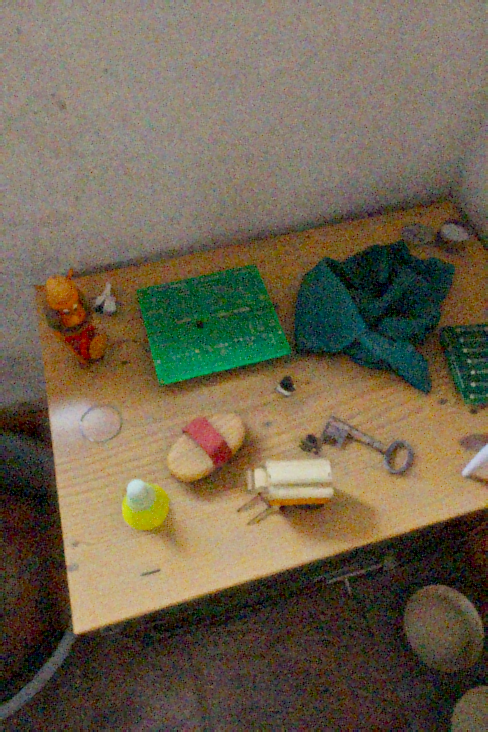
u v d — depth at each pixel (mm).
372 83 785
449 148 941
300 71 736
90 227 859
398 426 775
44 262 894
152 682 1147
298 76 741
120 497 716
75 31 614
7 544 1211
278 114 783
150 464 740
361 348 802
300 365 827
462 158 972
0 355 1066
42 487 1311
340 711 1124
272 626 1206
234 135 792
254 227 967
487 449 658
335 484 729
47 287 674
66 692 1136
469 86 840
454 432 771
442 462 747
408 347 771
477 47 785
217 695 1136
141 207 855
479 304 894
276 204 935
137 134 745
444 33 750
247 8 647
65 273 929
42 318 867
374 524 701
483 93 860
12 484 1334
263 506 712
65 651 955
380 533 695
